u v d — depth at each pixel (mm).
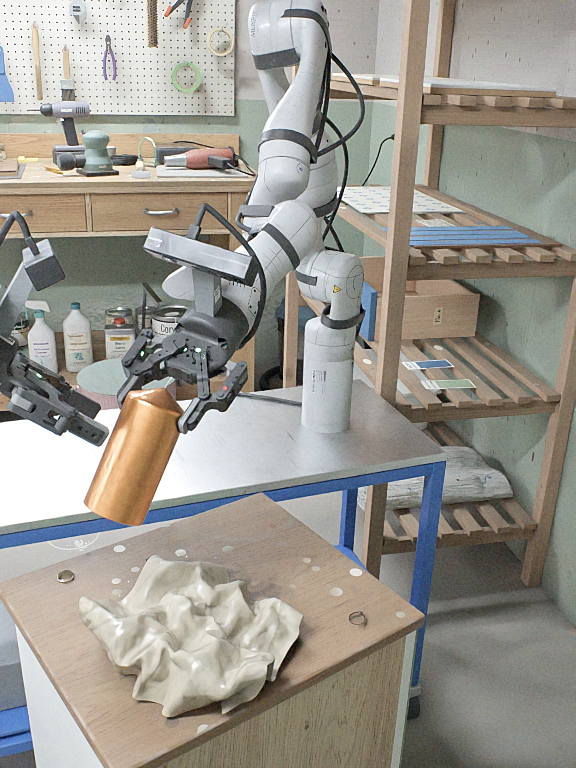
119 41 2834
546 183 1926
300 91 1051
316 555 1079
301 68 1059
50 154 2933
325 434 1444
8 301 759
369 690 958
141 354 905
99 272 3168
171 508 1230
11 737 1306
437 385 1868
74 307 2742
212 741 810
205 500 1246
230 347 903
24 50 2777
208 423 1472
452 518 2363
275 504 1198
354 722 962
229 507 1186
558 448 1901
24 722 1316
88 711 809
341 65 1157
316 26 1067
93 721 797
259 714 842
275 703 846
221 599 931
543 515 1973
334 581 1026
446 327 2182
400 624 951
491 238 1789
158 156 2819
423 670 1768
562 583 1960
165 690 820
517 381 2130
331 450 1386
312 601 987
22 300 762
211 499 1249
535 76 1942
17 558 2111
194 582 931
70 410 770
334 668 890
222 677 791
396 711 1014
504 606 1985
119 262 3170
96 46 2824
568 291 1862
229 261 814
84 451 1355
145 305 3027
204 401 855
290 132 1033
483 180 2253
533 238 1808
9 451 1346
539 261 1694
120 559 1056
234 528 1134
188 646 844
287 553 1081
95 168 2522
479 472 2120
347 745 970
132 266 3188
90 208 2498
